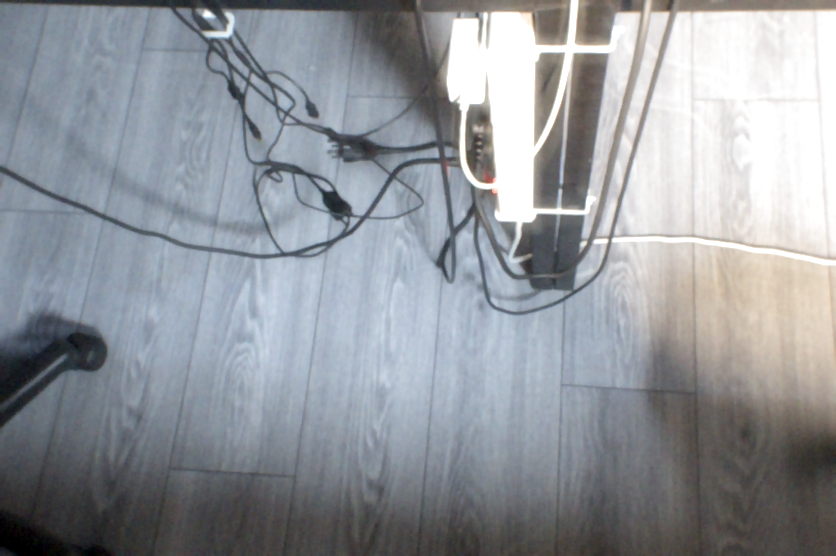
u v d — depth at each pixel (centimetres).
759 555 118.8
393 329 135.1
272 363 135.3
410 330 134.7
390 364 133.2
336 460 129.1
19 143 154.0
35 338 141.0
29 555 118.7
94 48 159.2
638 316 131.7
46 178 151.0
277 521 127.1
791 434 123.6
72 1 75.7
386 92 149.8
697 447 124.3
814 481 121.3
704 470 123.2
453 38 77.2
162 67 156.4
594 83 79.7
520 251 137.2
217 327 138.4
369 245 140.4
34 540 119.0
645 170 139.7
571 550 121.4
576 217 108.0
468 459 127.1
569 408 128.1
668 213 136.8
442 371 132.0
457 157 99.4
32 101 156.7
